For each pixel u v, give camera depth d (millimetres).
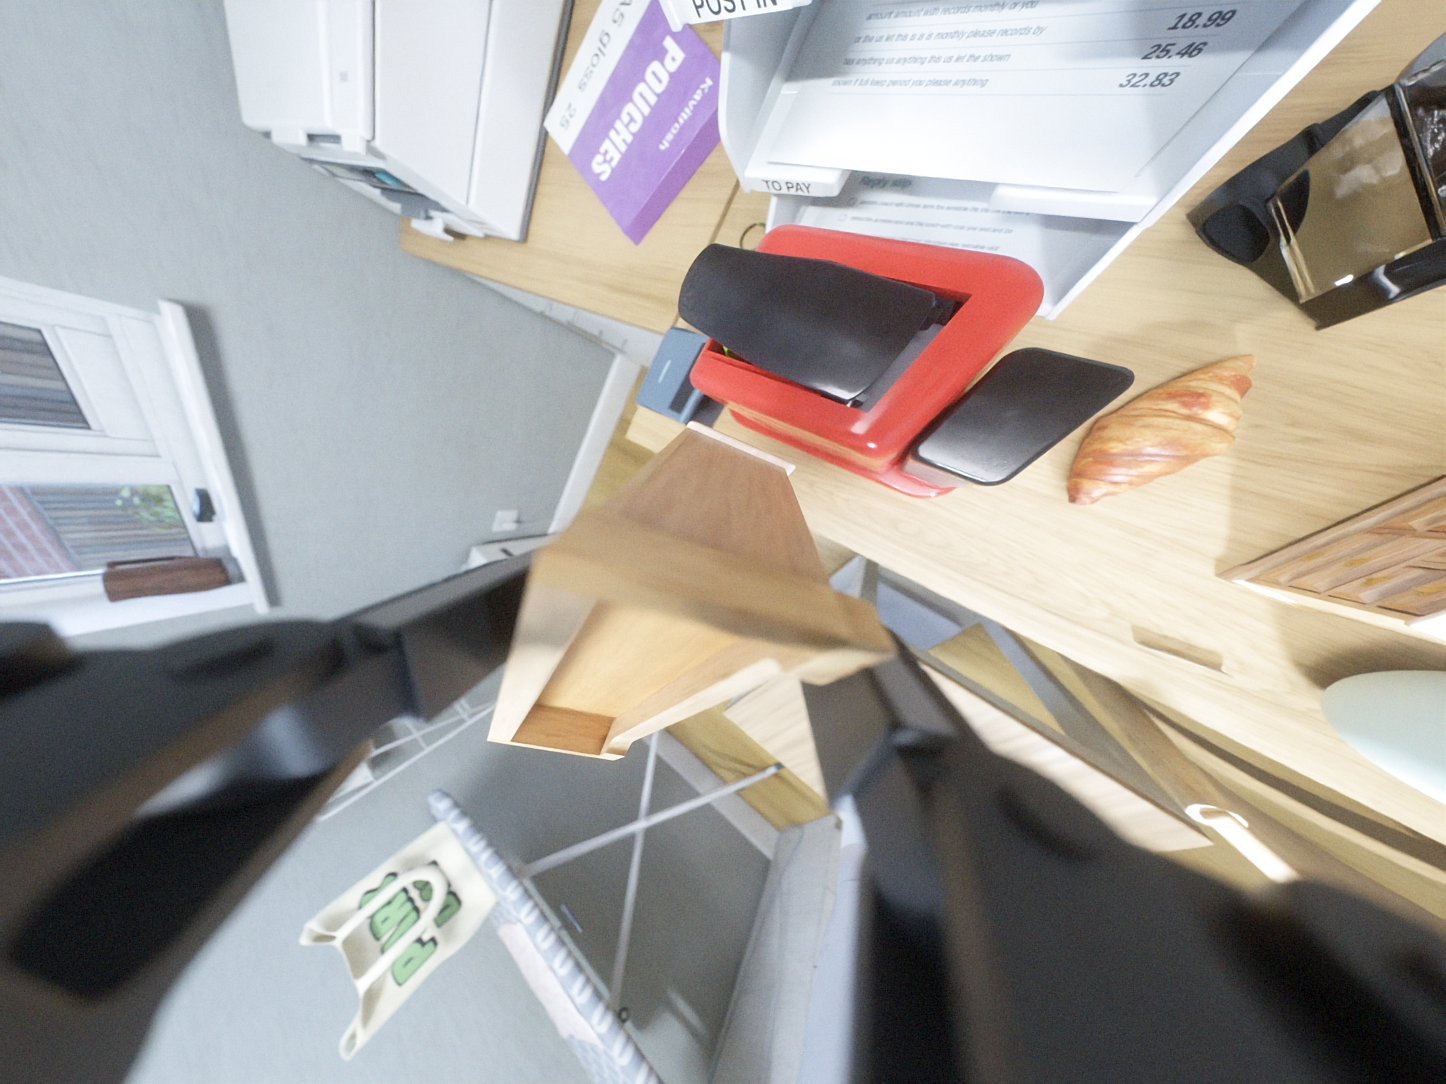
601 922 1029
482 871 821
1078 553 249
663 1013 919
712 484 66
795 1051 742
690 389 304
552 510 1528
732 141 194
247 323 585
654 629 61
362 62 290
